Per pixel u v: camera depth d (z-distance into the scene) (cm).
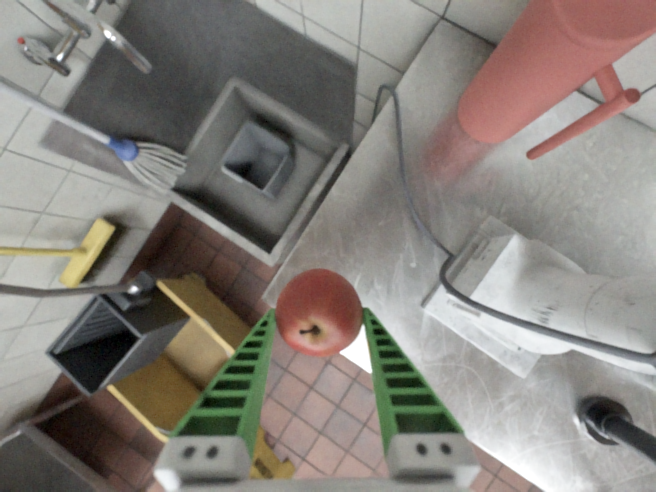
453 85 43.3
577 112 41.9
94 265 101.6
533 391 41.0
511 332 32.9
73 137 76.4
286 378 134.3
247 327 123.7
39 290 62.1
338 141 111.1
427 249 42.8
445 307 40.8
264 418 134.5
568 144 41.8
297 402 133.6
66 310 110.1
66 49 59.8
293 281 19.0
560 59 26.1
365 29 55.2
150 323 89.1
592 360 40.6
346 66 67.5
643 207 40.8
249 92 114.4
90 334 92.2
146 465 137.7
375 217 43.5
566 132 31.7
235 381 14.7
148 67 57.0
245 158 125.0
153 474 126.6
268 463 124.1
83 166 84.0
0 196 70.3
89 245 94.0
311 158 132.0
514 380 41.2
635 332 19.1
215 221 113.3
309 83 85.0
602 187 41.3
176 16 82.4
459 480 11.6
